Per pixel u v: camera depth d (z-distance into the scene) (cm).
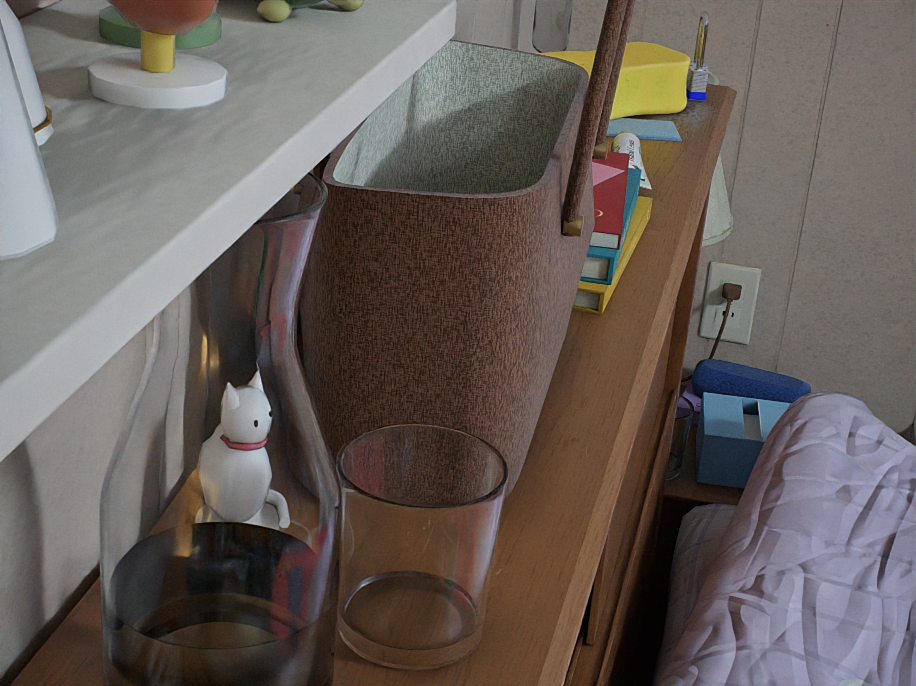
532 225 78.6
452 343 80.4
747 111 210.4
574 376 103.8
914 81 203.7
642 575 178.2
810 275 217.3
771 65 207.2
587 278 114.1
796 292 218.7
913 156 207.6
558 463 92.9
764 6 204.4
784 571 145.1
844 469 162.0
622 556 153.4
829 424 170.5
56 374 36.7
